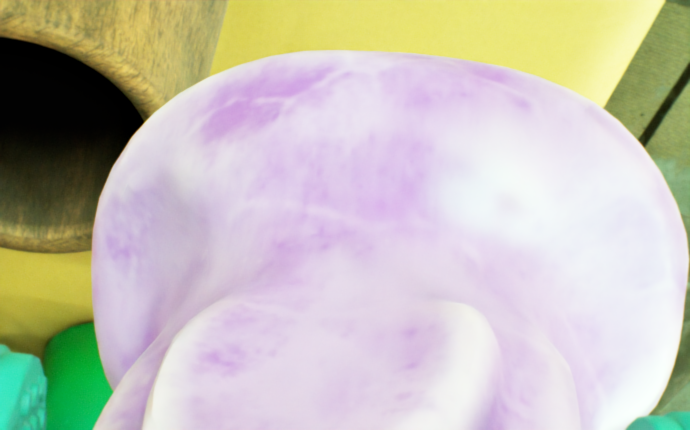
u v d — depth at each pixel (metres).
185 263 0.197
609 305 0.197
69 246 0.433
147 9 0.388
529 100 0.197
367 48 0.610
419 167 0.185
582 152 0.195
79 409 0.737
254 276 0.175
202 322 0.161
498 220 0.185
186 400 0.146
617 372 0.195
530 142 0.190
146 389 0.167
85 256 0.730
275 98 0.198
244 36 0.603
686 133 1.986
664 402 1.421
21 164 0.452
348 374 0.151
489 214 0.185
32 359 0.134
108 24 0.372
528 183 0.187
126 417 0.164
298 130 0.191
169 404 0.145
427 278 0.172
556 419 0.154
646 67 1.876
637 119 1.962
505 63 0.617
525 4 0.589
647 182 0.202
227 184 0.190
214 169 0.193
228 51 0.610
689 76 1.584
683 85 1.596
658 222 0.202
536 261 0.188
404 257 0.175
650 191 0.202
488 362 0.150
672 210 0.206
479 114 0.190
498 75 0.201
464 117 0.190
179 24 0.403
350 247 0.176
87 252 0.727
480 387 0.146
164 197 0.204
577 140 0.196
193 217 0.195
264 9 0.590
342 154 0.188
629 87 1.908
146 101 0.380
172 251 0.202
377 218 0.181
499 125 0.189
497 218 0.185
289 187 0.186
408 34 0.603
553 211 0.190
